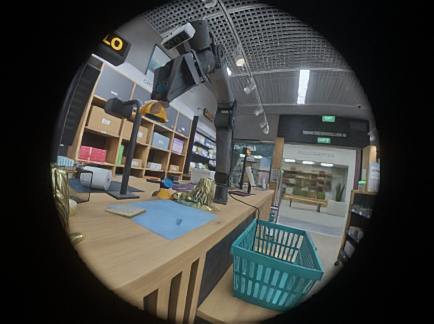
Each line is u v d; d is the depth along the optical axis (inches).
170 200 20.87
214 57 14.32
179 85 11.60
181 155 122.25
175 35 11.18
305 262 19.91
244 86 154.91
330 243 99.95
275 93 155.21
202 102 164.01
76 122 14.03
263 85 145.45
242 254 16.85
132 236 8.99
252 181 46.41
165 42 12.13
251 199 35.69
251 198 37.46
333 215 226.03
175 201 20.10
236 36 65.85
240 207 24.35
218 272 19.65
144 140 86.57
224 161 25.26
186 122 116.94
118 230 9.27
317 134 169.61
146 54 93.41
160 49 102.33
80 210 10.49
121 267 5.90
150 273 6.22
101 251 6.55
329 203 243.34
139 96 77.48
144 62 93.45
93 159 62.29
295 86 137.10
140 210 13.50
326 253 82.24
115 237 8.31
